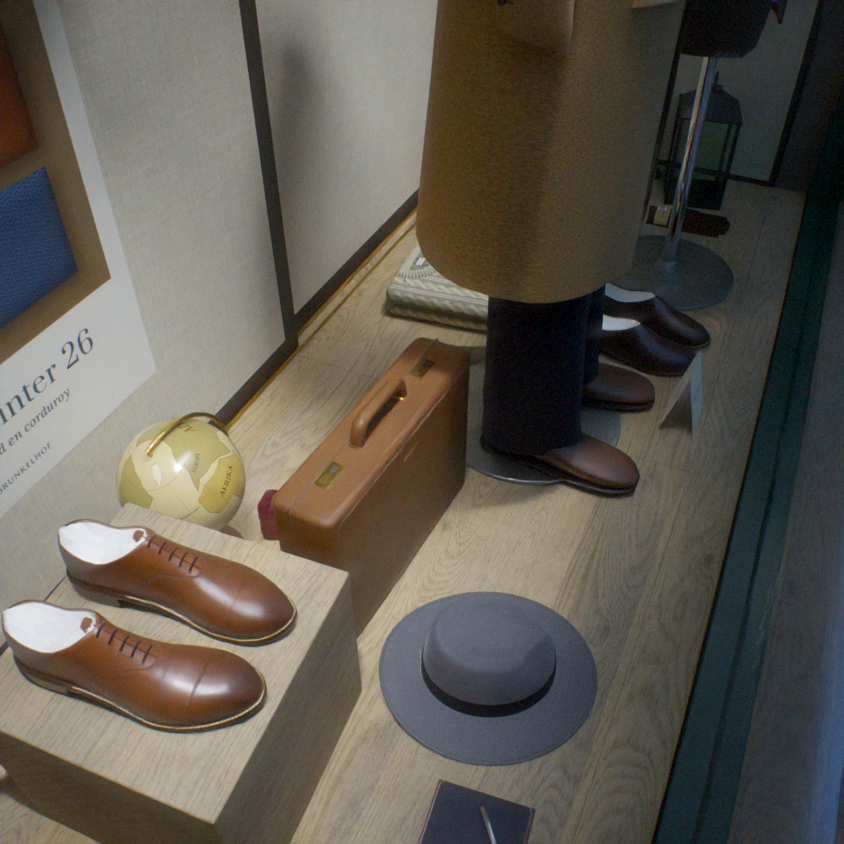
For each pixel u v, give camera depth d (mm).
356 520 1161
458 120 1088
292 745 1006
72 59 1060
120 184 1211
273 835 1019
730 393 1765
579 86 1002
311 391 1774
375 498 1197
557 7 910
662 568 1430
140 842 1002
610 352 1836
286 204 1708
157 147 1260
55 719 909
